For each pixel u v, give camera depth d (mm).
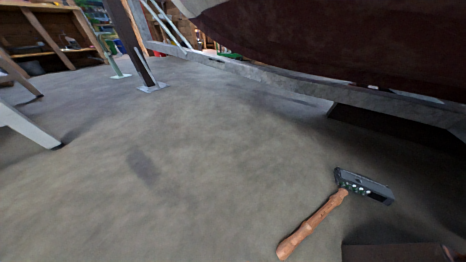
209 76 1474
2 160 428
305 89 392
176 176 406
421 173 412
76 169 414
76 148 495
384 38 152
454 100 229
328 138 574
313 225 280
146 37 730
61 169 411
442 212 305
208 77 1436
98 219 298
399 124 547
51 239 258
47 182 369
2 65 751
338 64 290
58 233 268
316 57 292
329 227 293
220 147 519
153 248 260
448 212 303
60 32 1786
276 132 607
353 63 255
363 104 325
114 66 1362
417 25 119
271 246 267
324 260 245
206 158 470
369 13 135
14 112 364
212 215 316
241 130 616
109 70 1765
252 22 269
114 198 342
